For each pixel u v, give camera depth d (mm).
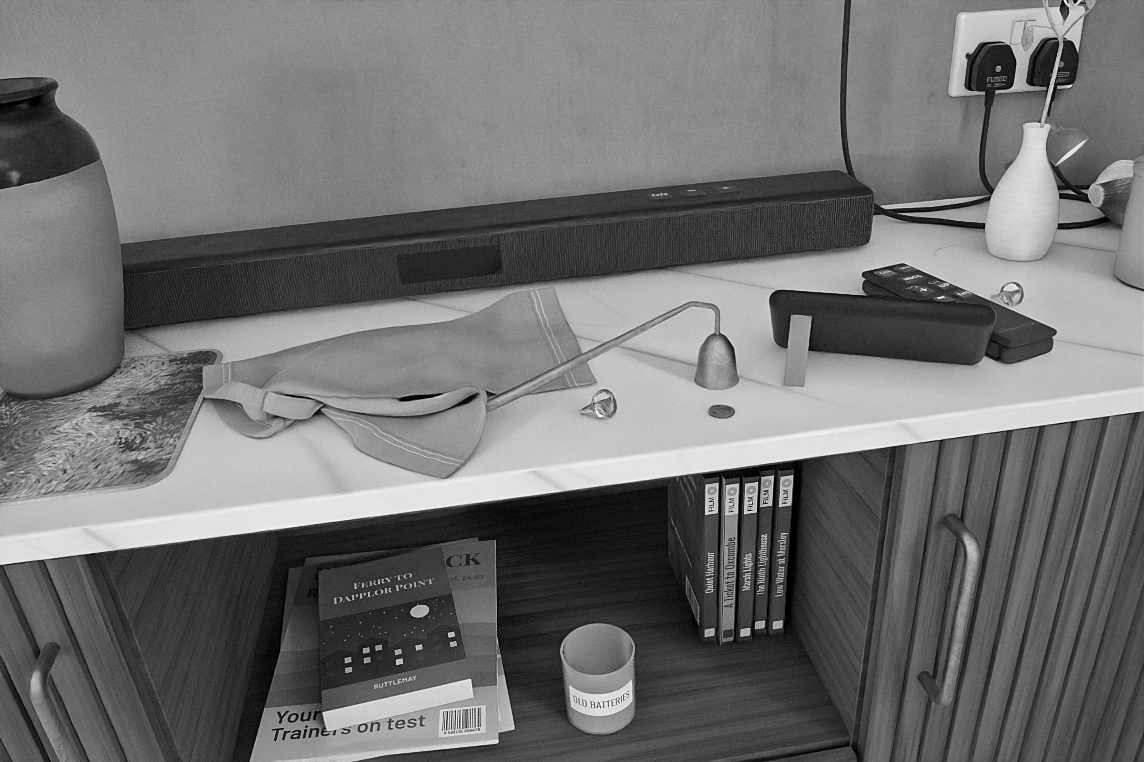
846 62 870
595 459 565
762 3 905
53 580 548
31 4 804
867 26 931
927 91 973
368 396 618
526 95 910
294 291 785
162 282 762
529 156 938
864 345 654
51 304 630
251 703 831
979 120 997
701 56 919
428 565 941
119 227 904
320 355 655
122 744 614
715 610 851
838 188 844
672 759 752
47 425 639
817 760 746
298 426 623
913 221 932
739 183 876
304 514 547
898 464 623
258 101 872
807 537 813
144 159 879
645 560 986
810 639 836
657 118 941
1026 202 796
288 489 553
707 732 775
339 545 1039
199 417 642
